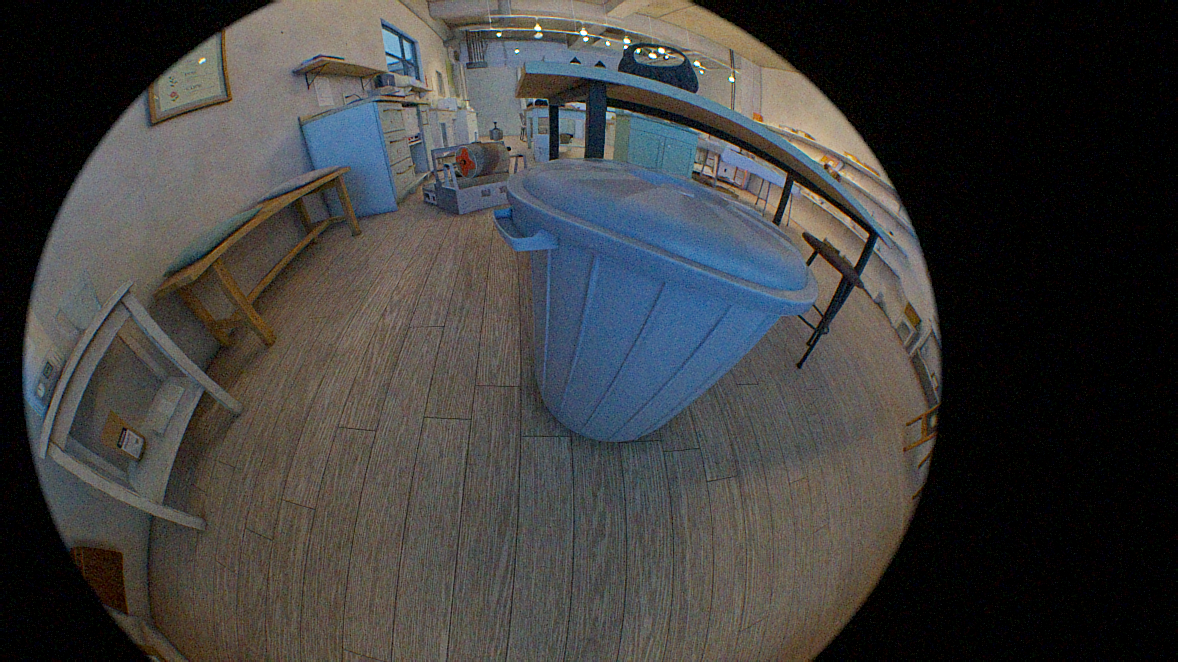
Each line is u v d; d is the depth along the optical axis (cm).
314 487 53.9
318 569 41.7
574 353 38.2
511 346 75.4
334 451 59.6
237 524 46.1
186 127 27.9
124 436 32.4
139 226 34.0
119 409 37.5
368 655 29.3
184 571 32.4
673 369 29.9
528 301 86.6
